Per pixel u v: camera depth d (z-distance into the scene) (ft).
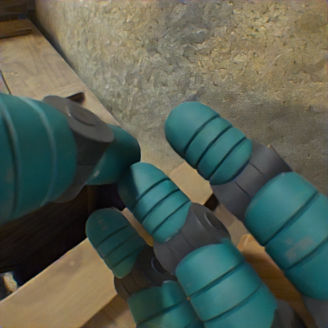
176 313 0.190
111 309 0.332
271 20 0.354
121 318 0.328
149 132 0.997
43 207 1.148
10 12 1.049
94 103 0.950
